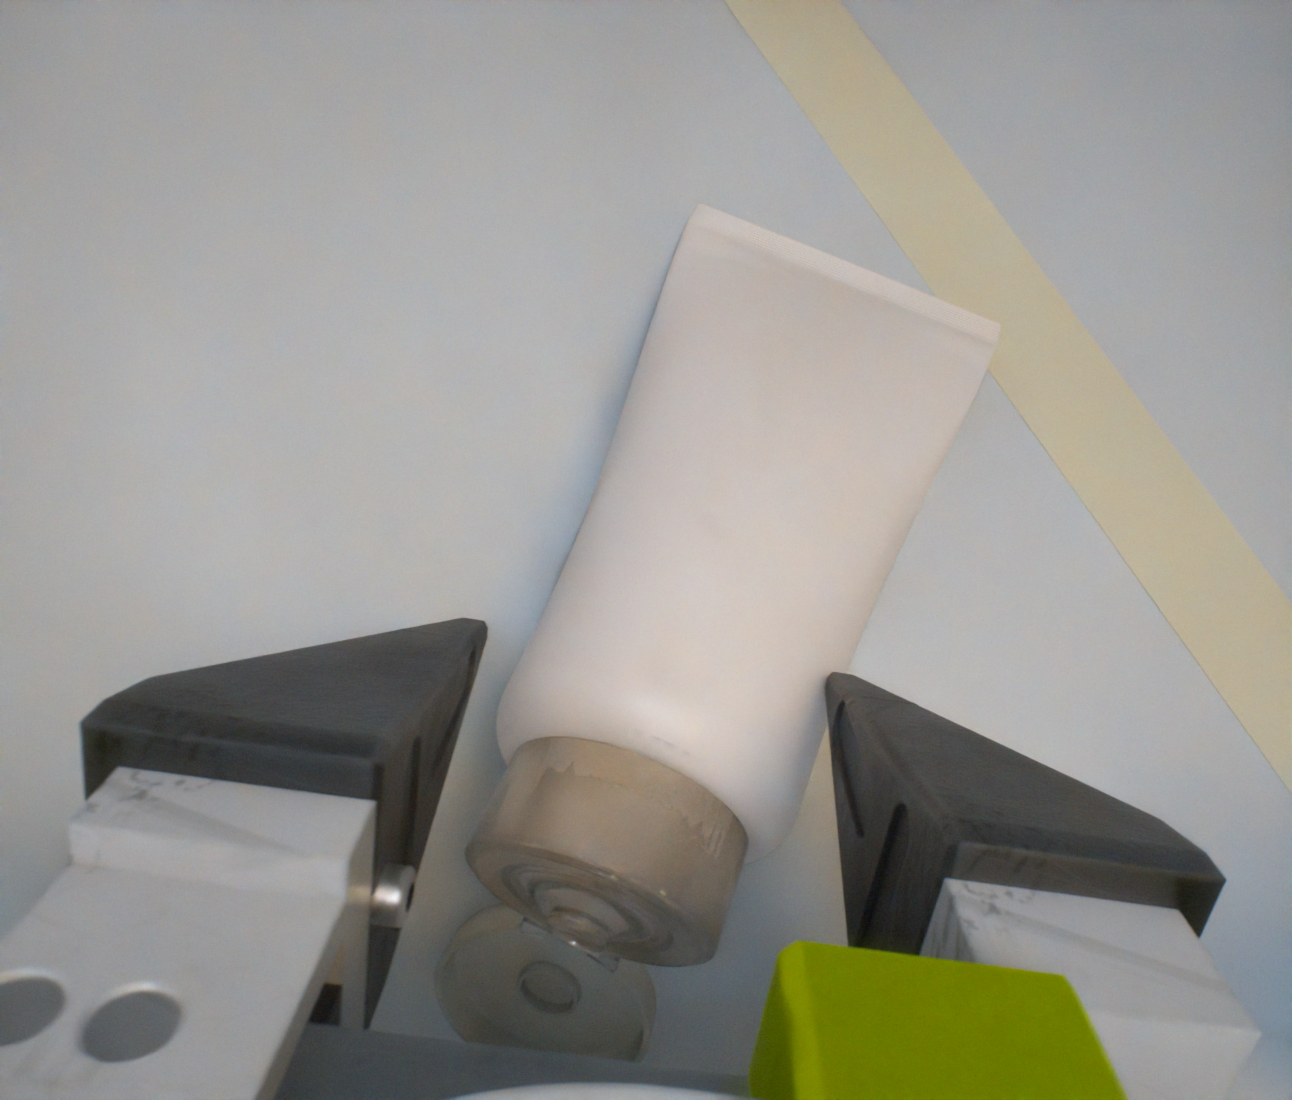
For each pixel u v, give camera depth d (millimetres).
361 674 109
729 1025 183
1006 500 218
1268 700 210
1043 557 215
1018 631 210
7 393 205
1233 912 197
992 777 108
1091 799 105
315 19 239
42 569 196
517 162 233
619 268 227
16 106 225
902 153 243
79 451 203
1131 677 209
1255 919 197
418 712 101
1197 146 252
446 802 190
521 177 231
